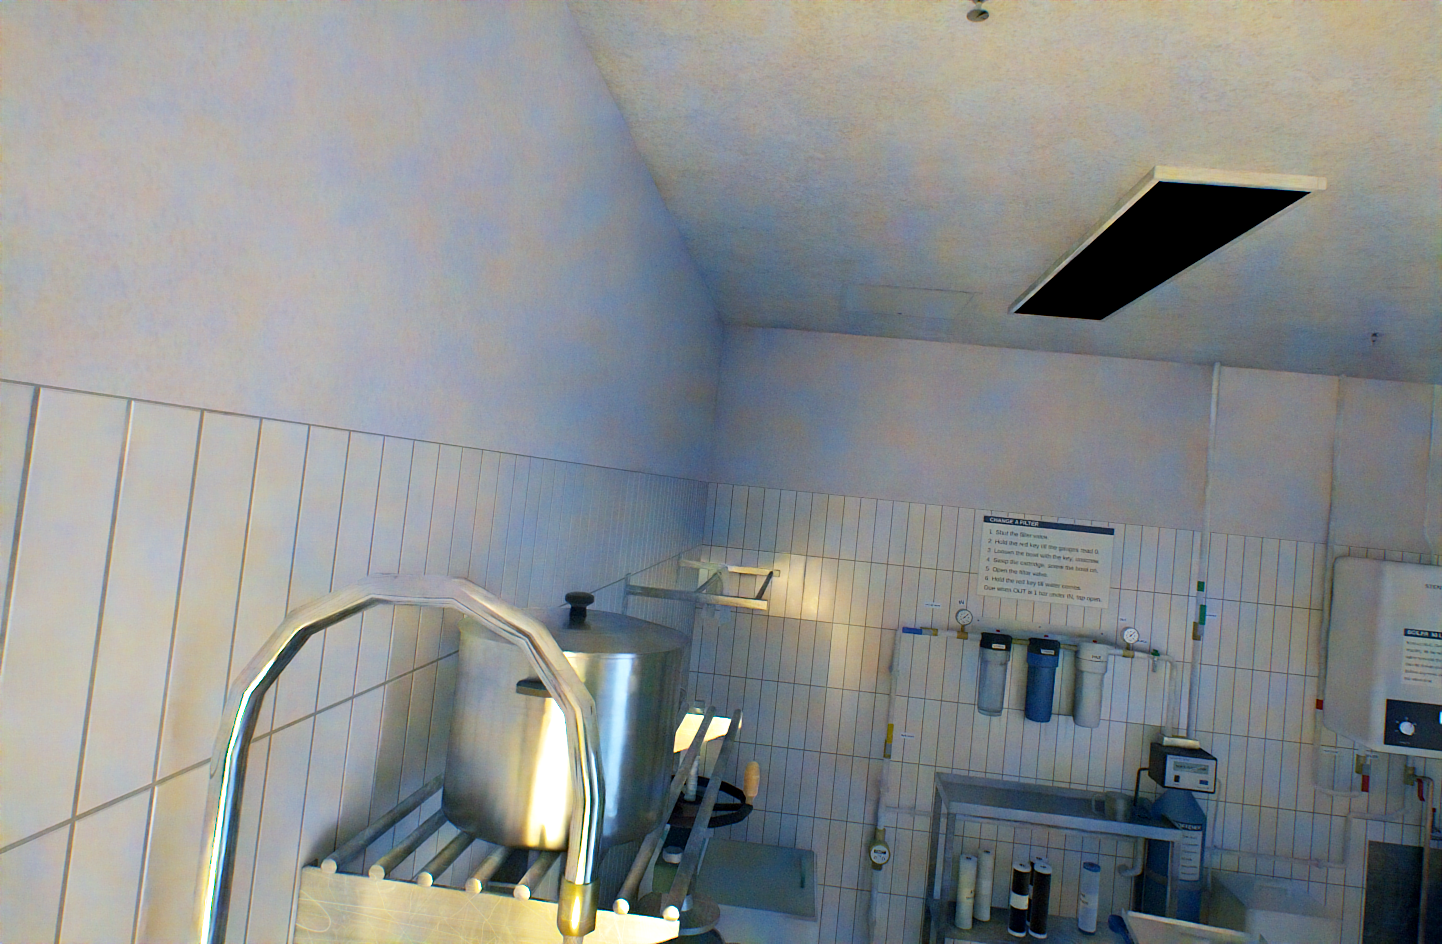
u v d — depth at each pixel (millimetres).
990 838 3600
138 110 550
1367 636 3263
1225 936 2281
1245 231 1954
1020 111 1537
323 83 740
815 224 2289
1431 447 3540
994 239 2265
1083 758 3590
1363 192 1736
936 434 3705
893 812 3634
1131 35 1266
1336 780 3514
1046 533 3646
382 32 824
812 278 2858
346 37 767
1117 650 3514
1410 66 1273
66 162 502
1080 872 3567
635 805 914
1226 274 2365
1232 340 3143
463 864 1255
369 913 818
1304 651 3550
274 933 791
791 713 3687
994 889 3588
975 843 3603
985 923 3359
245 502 692
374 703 939
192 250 608
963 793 3481
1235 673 3565
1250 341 3130
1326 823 3508
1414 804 3488
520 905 808
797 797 3666
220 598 673
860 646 3680
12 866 513
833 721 3672
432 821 925
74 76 502
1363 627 3291
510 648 883
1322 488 3579
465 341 1083
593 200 1586
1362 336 2895
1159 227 1984
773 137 1756
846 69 1449
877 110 1589
